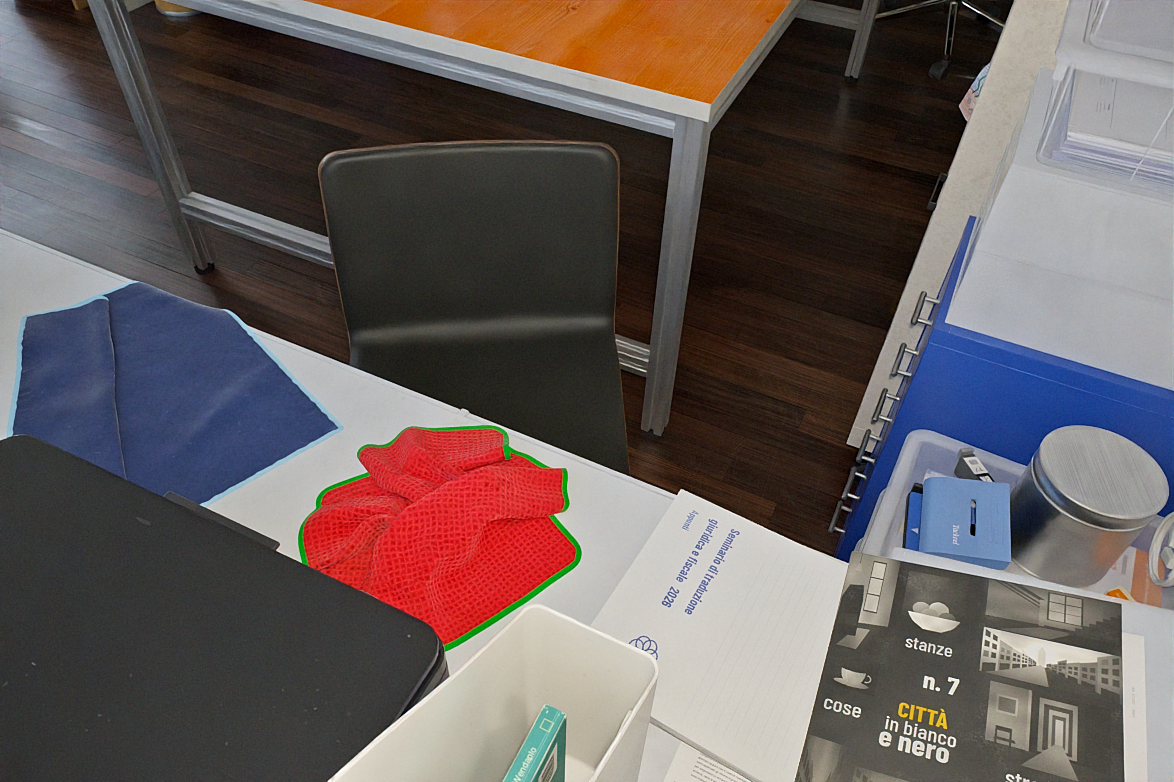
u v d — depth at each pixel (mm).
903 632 708
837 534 1729
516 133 2743
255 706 526
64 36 3073
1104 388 1067
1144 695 640
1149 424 1073
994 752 626
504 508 762
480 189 1307
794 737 661
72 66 2928
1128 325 1021
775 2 1560
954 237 1340
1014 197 981
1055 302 1045
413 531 741
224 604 572
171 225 2349
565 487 814
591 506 816
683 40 1443
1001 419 1163
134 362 924
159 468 828
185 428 862
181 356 932
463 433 870
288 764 503
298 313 2125
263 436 860
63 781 493
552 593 751
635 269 2291
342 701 529
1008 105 1185
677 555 769
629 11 1514
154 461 833
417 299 1396
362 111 2802
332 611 570
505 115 2818
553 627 532
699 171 1409
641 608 730
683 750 661
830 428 1924
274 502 807
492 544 779
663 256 1538
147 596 574
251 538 610
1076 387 1082
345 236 1299
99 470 643
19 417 866
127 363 922
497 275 1395
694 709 673
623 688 543
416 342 1419
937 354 1140
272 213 2404
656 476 1813
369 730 518
